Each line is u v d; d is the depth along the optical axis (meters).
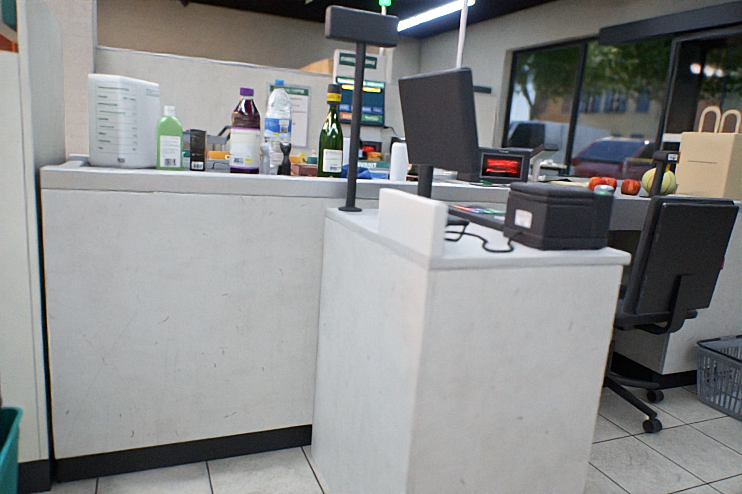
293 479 1.600
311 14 8.963
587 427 1.277
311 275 1.611
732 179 2.421
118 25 8.448
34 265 1.333
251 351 1.590
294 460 1.693
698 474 1.784
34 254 1.327
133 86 1.609
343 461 1.451
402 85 1.511
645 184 2.335
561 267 1.138
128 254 1.402
